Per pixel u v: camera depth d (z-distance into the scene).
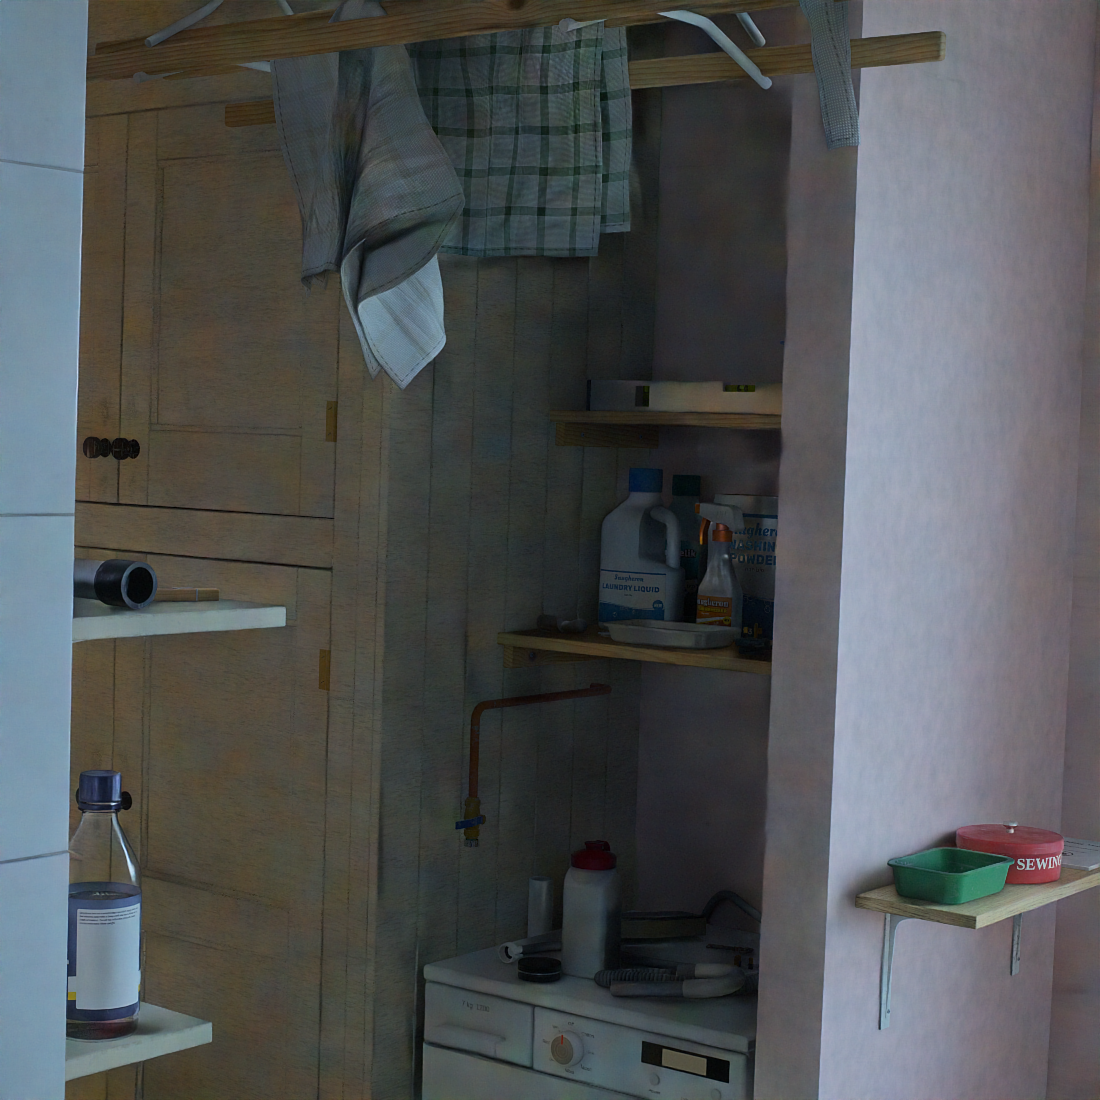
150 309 3.627
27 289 1.514
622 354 3.756
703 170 3.755
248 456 3.484
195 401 3.574
